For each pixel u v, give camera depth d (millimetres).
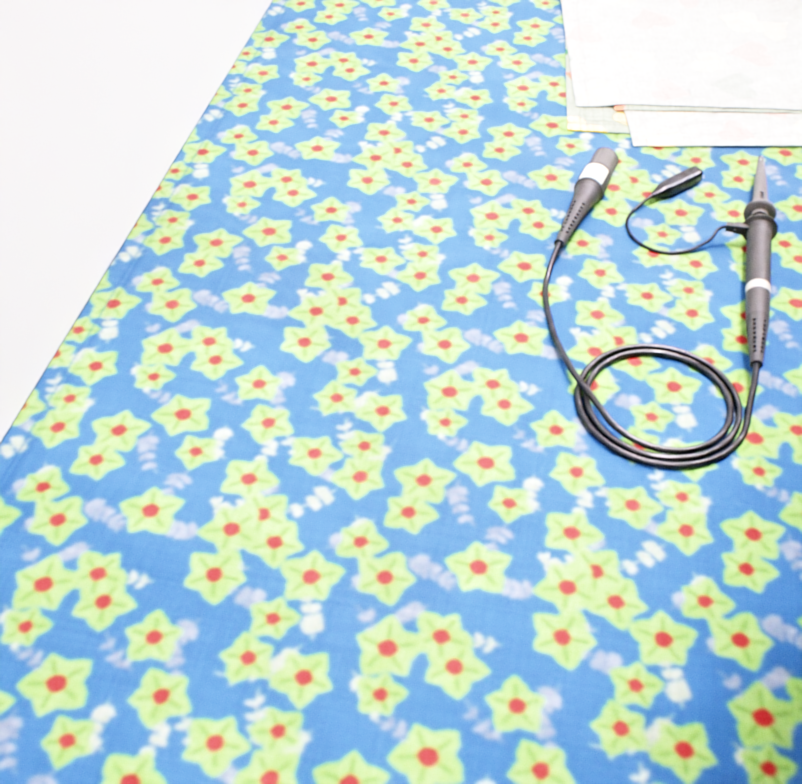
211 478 456
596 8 740
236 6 681
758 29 723
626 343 516
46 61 458
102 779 365
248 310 529
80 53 487
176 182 603
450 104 662
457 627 407
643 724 381
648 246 564
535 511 446
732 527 441
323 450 467
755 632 407
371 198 594
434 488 453
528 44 714
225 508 445
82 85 494
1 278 448
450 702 386
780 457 468
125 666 394
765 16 734
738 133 639
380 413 483
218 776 366
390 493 451
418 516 443
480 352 511
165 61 583
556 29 729
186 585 419
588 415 481
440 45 712
